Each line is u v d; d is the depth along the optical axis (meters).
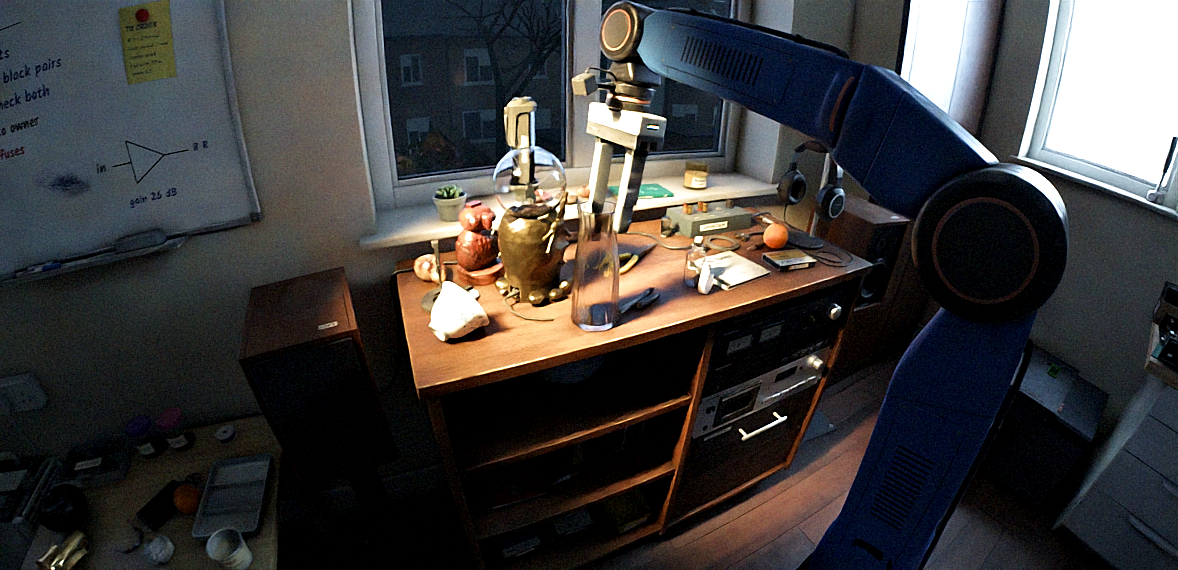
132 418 0.829
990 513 1.132
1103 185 1.112
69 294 0.661
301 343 0.592
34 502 0.596
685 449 0.973
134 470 0.741
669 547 1.191
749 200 1.377
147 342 0.789
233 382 0.927
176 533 0.636
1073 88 1.225
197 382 0.883
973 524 1.111
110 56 0.539
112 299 0.717
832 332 1.071
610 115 0.605
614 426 0.830
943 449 0.313
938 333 0.307
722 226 1.125
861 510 0.397
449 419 0.828
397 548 0.995
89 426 0.775
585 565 1.142
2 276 0.553
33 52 0.454
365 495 0.874
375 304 1.014
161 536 0.588
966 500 1.202
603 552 1.069
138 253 0.661
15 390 0.617
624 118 0.579
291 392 0.604
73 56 0.501
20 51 0.438
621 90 0.569
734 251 1.029
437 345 0.682
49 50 0.470
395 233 0.949
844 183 1.450
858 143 0.333
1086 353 1.248
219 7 0.601
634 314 0.775
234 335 0.886
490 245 0.856
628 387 0.924
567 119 1.217
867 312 1.671
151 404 0.843
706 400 0.940
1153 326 0.902
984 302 0.259
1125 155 1.088
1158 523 0.661
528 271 0.768
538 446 0.775
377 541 1.146
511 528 0.857
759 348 0.941
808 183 1.469
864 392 1.775
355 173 0.868
